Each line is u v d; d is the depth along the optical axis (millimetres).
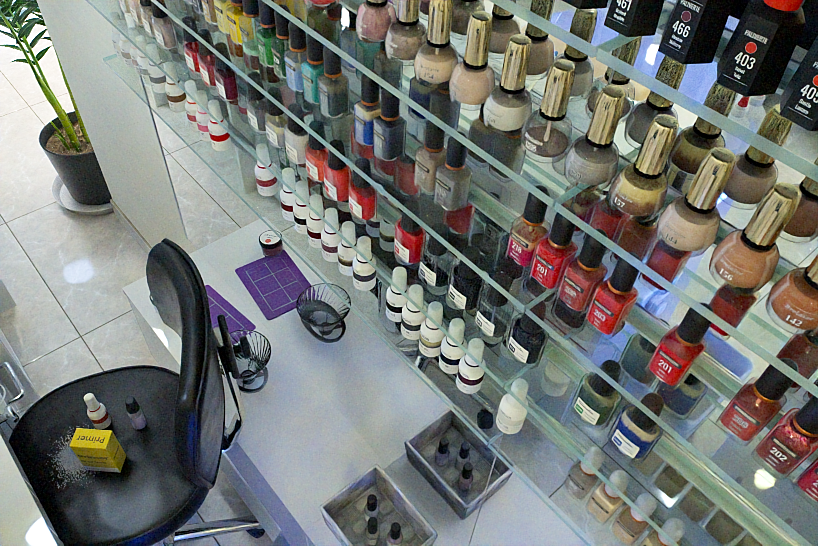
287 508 1241
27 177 2423
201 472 978
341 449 1322
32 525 847
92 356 1935
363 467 1299
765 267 406
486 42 505
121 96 1542
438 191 622
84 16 1464
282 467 1293
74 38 1622
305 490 1264
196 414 905
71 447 1082
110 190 2202
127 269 2156
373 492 1263
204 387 915
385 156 669
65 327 1998
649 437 570
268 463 1297
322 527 1220
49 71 2866
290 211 940
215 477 1052
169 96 1092
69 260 2171
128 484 1141
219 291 1572
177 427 922
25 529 843
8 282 2101
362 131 681
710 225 425
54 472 1149
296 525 1264
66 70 1857
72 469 1151
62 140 2166
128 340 1976
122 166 1888
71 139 2182
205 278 1597
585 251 517
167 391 1267
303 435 1339
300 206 905
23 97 2737
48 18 1730
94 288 2099
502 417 731
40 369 1899
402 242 732
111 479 1145
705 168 403
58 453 1171
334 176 780
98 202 2316
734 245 411
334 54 670
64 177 2228
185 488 1149
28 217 2291
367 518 1210
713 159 397
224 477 1712
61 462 1158
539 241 555
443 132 603
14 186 2389
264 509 1477
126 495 1130
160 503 1128
